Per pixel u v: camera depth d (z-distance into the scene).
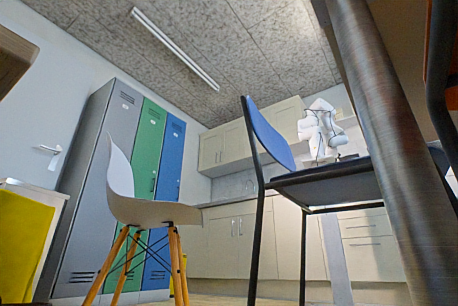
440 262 0.215
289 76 2.822
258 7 2.074
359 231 1.737
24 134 1.682
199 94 3.104
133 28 2.248
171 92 3.066
